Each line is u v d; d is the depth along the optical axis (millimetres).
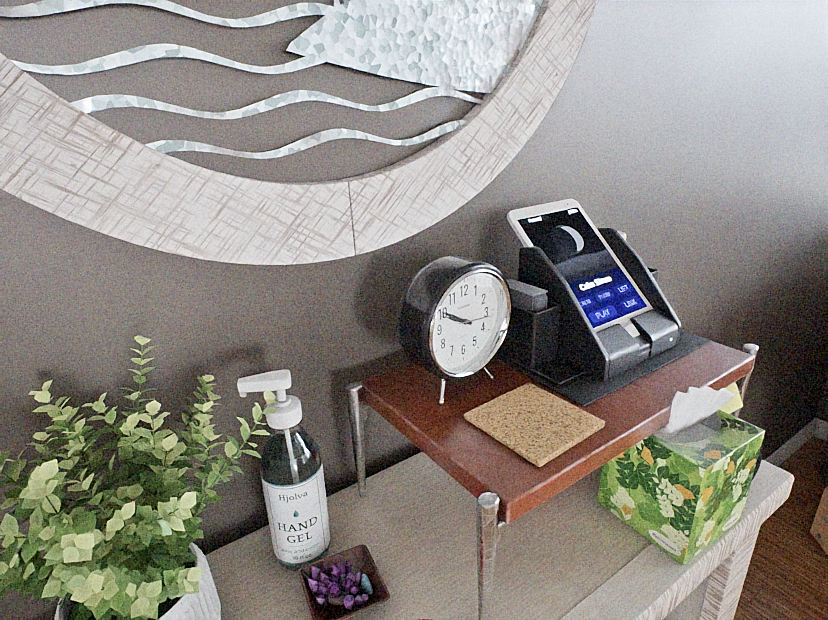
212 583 472
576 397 565
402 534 602
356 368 667
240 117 497
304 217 537
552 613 506
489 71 629
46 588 350
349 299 630
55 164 405
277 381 489
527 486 444
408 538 597
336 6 502
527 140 685
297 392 626
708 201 1057
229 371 568
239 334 562
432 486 674
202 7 453
